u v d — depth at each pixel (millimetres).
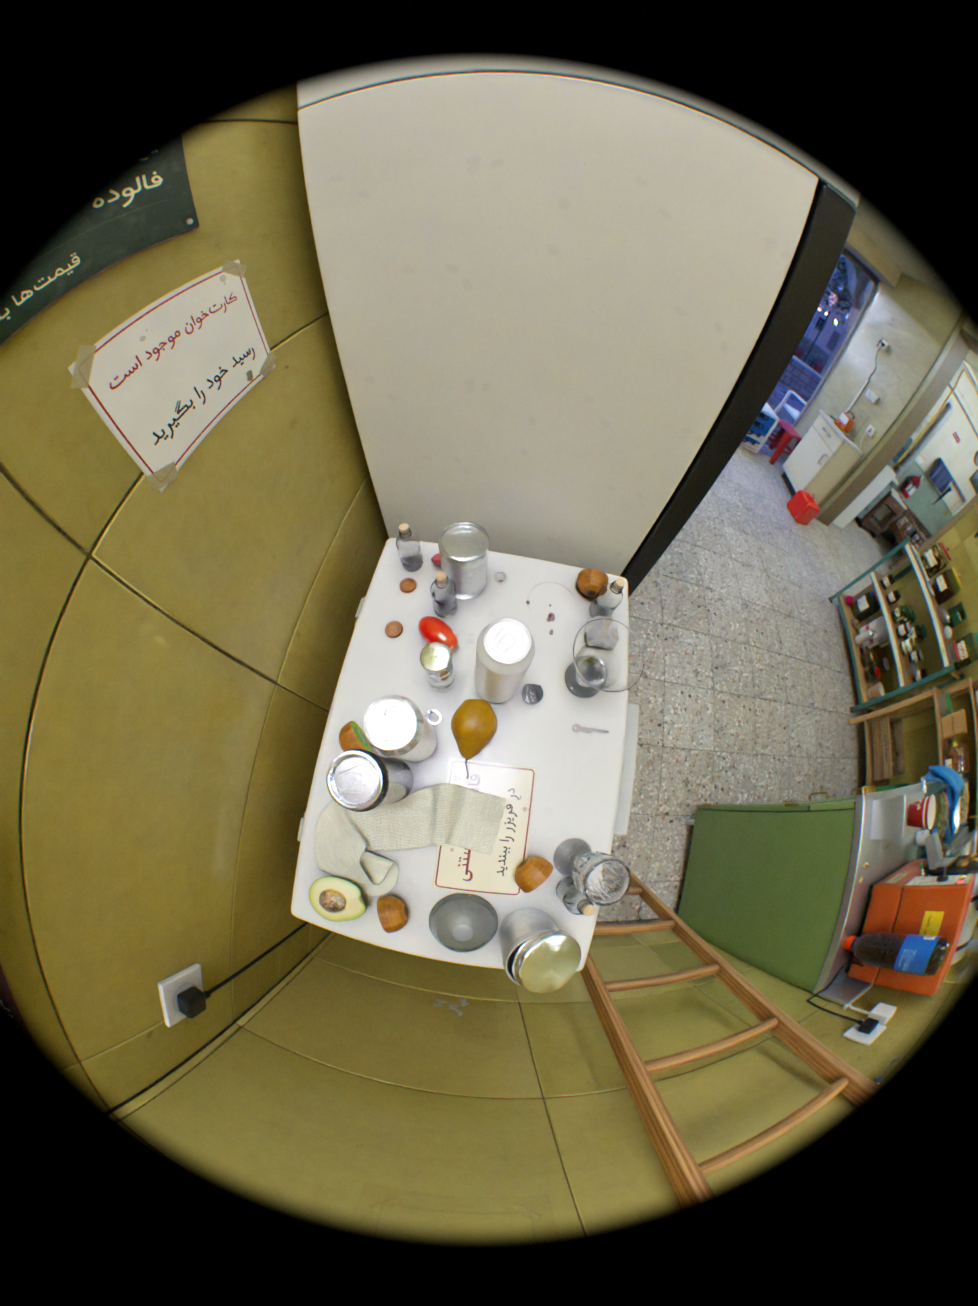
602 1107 154
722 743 1306
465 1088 220
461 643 543
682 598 1579
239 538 308
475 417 407
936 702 608
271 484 336
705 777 1252
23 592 75
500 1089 221
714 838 948
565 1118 142
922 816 217
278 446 323
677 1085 158
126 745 183
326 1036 282
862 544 2004
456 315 266
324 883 371
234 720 348
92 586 139
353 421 474
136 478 155
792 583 1683
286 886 473
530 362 314
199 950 219
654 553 590
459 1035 367
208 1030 159
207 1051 125
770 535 1829
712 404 290
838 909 323
